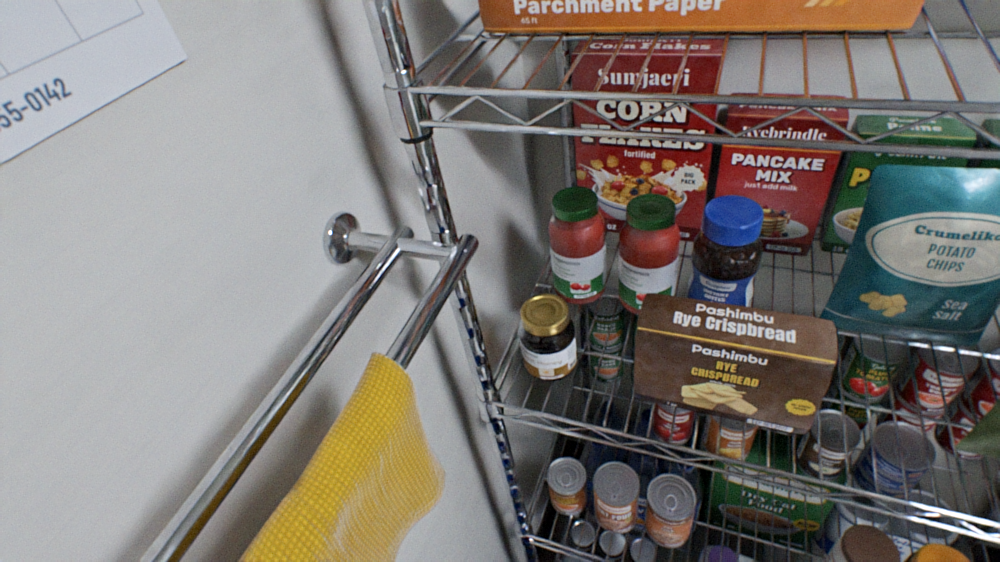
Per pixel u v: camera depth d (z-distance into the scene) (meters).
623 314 1.035
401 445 0.358
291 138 0.420
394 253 0.456
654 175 0.785
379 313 0.571
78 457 0.305
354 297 0.418
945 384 0.849
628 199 0.829
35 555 0.291
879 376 0.885
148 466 0.346
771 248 0.796
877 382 0.895
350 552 0.327
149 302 0.331
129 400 0.328
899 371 1.001
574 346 0.668
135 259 0.319
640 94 0.345
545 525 1.496
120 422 0.325
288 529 0.285
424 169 0.451
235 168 0.375
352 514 0.329
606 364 1.115
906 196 0.536
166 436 0.355
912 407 0.911
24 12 0.251
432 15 0.584
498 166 0.817
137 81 0.303
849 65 0.336
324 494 0.303
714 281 0.660
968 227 0.526
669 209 0.656
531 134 0.931
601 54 0.697
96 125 0.289
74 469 0.304
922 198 0.532
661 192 0.800
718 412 0.616
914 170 0.526
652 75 0.689
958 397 0.994
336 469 0.311
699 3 0.389
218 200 0.366
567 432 0.664
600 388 1.367
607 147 0.782
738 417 0.609
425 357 0.684
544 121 0.905
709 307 0.580
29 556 0.289
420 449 0.380
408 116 0.415
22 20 0.251
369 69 0.497
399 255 0.462
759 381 0.558
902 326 0.634
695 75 0.671
